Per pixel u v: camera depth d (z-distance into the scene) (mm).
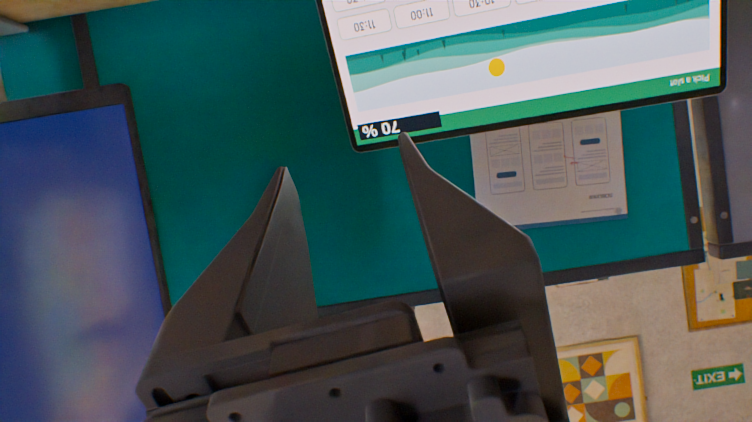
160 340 130
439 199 147
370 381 109
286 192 183
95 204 535
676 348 3338
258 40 818
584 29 531
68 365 547
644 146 822
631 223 831
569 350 3326
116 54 822
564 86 554
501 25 539
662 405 3367
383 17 549
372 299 844
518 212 830
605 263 836
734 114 816
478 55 552
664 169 824
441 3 538
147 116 829
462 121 580
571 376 3351
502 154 824
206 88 825
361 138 601
